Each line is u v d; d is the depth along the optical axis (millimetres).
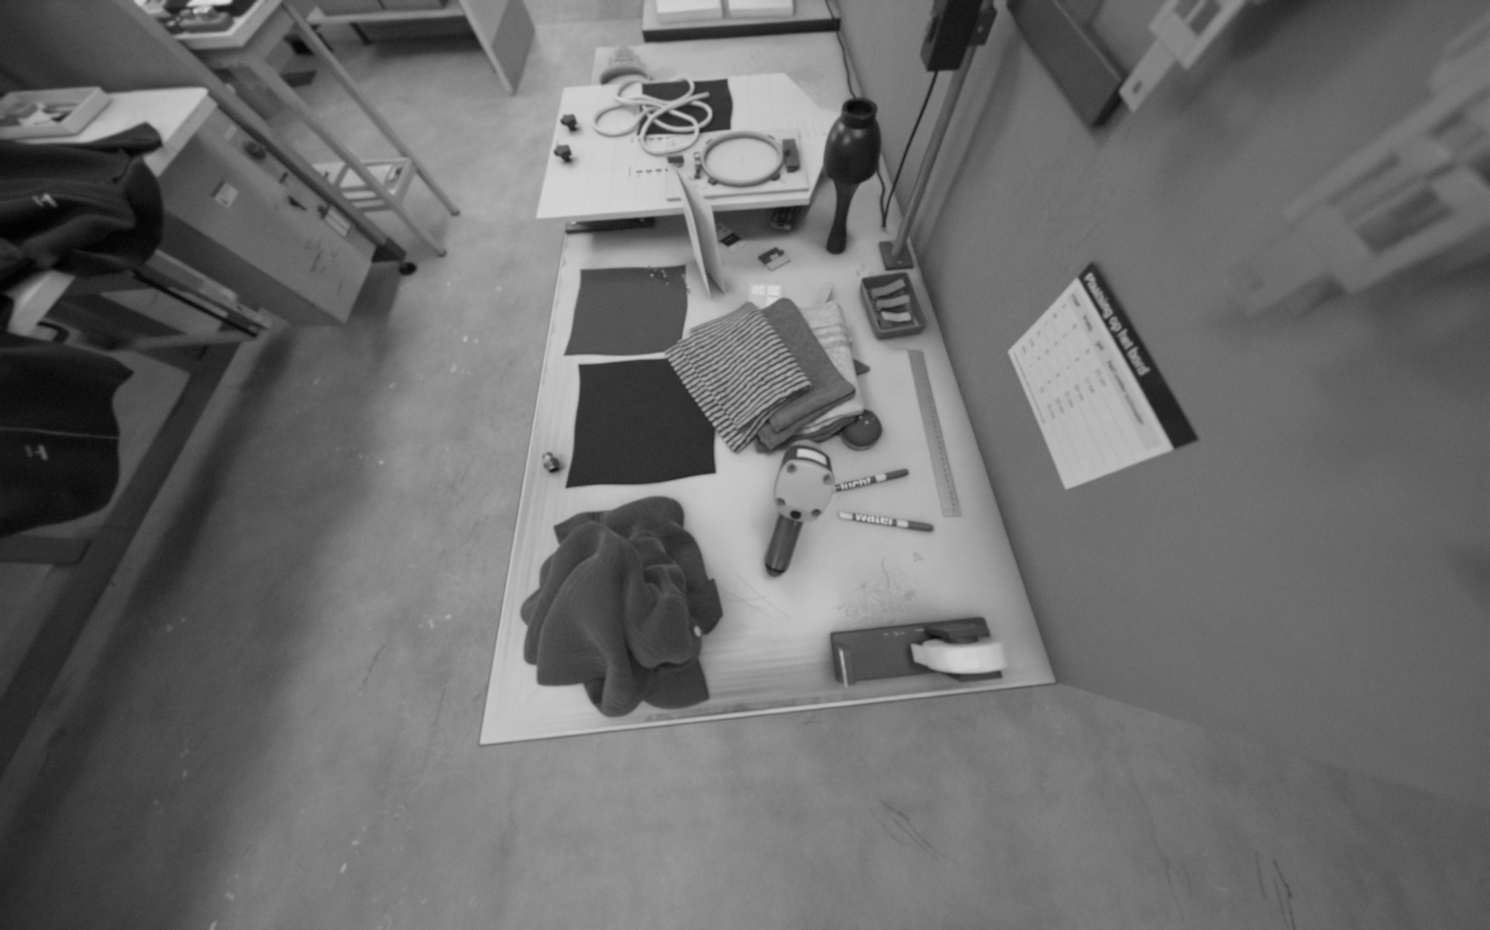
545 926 1017
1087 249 383
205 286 1205
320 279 1525
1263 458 263
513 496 1480
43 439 796
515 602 526
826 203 834
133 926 1027
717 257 665
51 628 1179
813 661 494
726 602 523
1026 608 515
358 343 1777
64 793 1140
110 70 1182
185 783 1145
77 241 865
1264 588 269
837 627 509
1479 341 181
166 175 1139
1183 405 309
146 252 961
